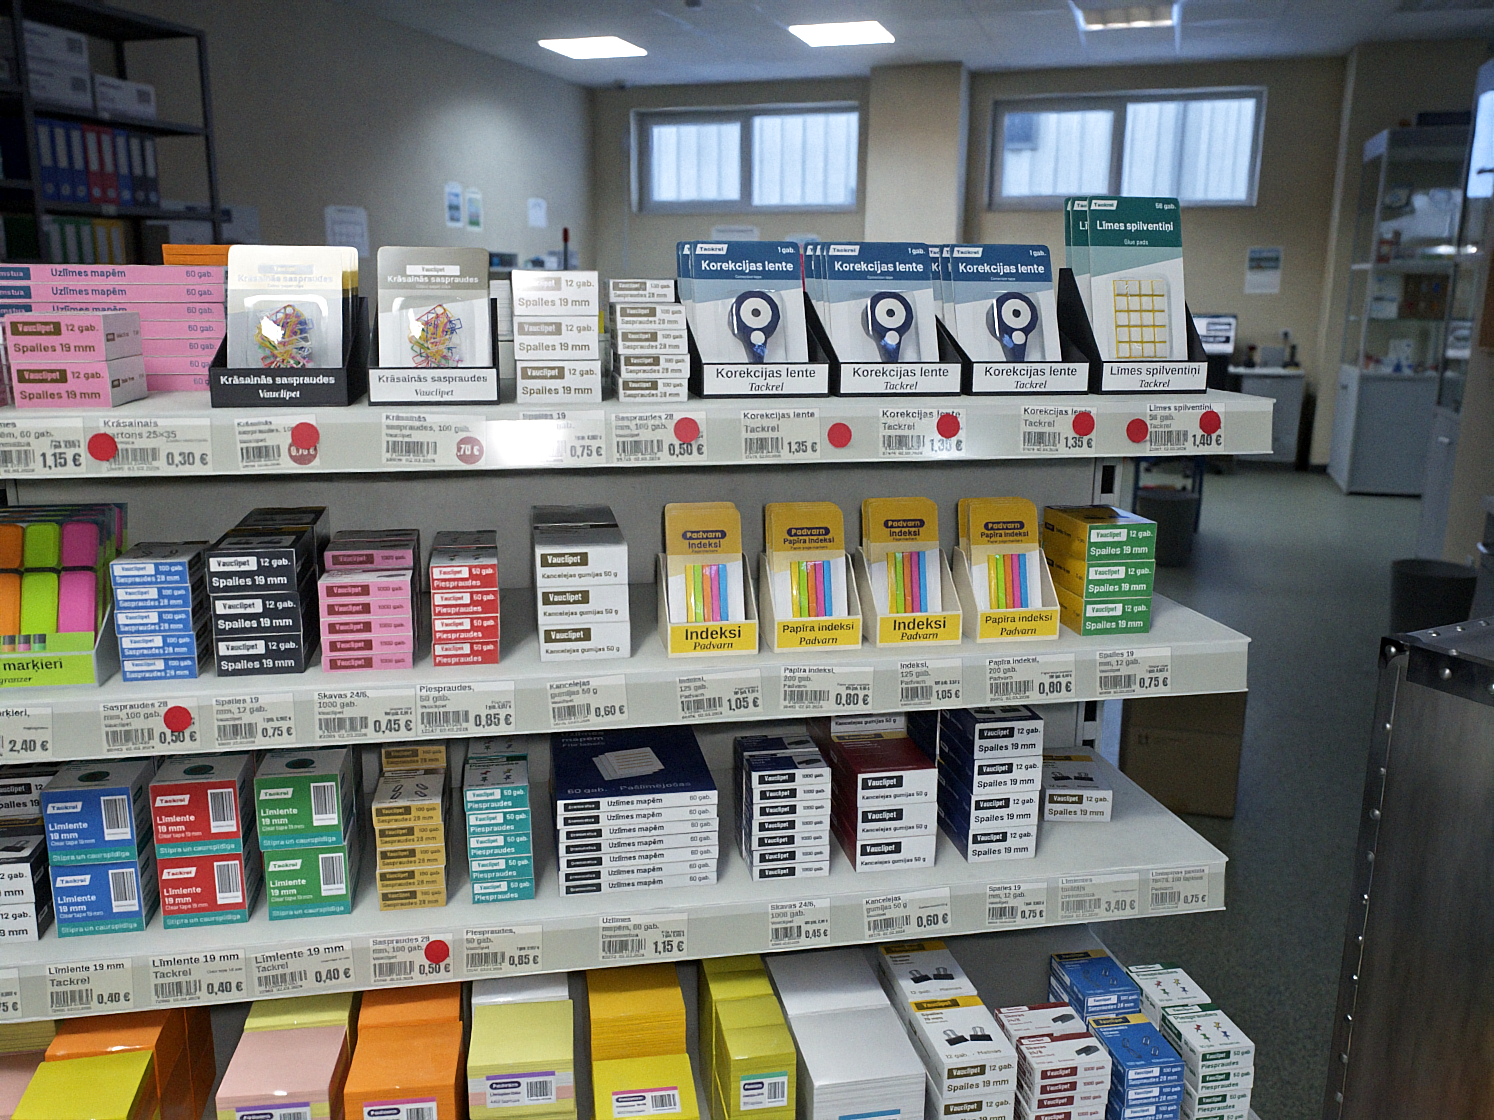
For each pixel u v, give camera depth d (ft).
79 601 2.926
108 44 18.771
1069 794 3.713
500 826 3.173
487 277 3.195
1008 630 3.303
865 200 32.851
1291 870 9.453
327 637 2.984
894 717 3.661
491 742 3.450
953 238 30.745
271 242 22.555
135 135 17.458
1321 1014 7.592
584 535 3.206
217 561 2.900
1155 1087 3.256
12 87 15.464
